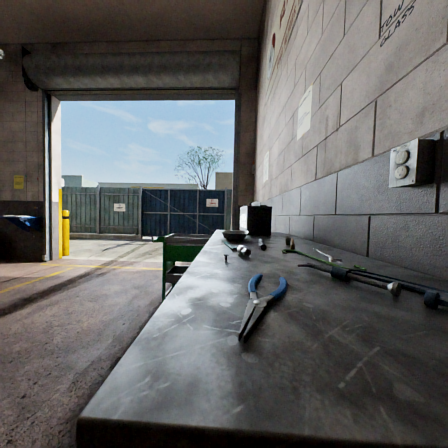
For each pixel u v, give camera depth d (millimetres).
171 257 1801
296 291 302
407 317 230
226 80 3125
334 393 127
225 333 190
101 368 1158
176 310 233
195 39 3397
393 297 288
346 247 745
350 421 110
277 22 1933
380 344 179
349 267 461
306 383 134
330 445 100
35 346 1334
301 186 1223
